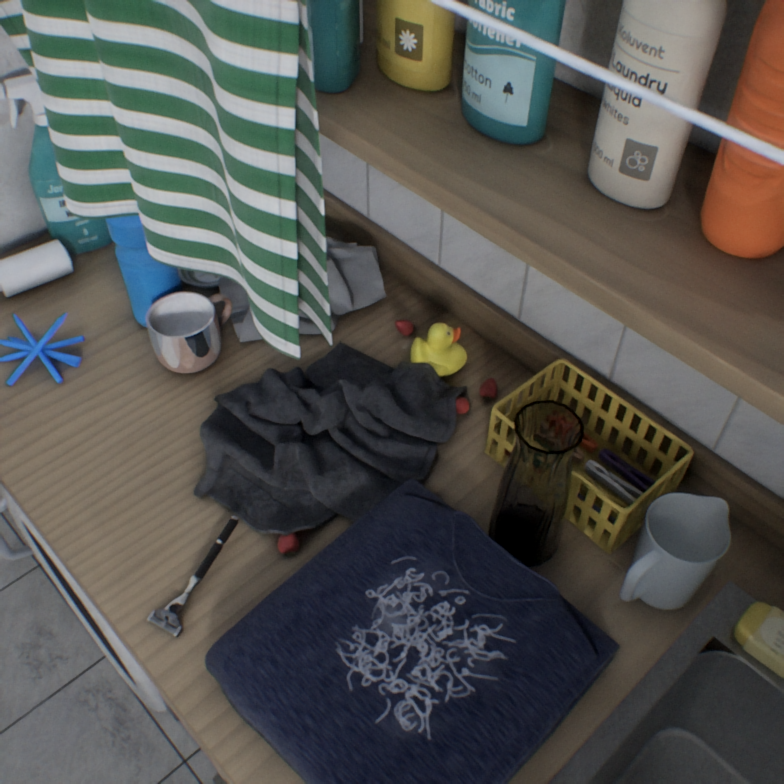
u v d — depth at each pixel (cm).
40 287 123.3
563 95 83.3
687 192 72.6
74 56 51.2
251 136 40.9
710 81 73.8
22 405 108.1
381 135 78.1
